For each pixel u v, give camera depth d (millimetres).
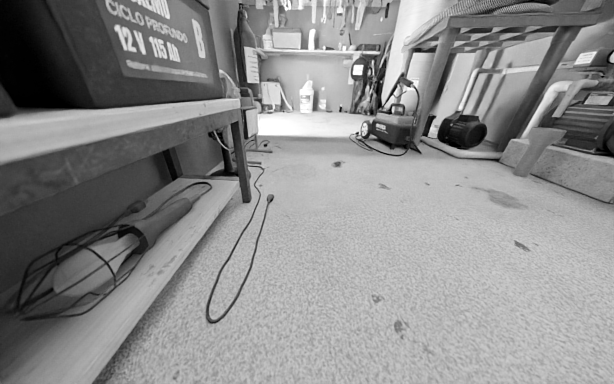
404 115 1315
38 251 330
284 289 374
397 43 2067
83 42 183
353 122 2500
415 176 909
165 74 286
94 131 173
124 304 256
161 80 280
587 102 844
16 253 305
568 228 577
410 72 2034
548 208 678
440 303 358
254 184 770
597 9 1018
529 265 445
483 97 1671
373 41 3191
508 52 1472
